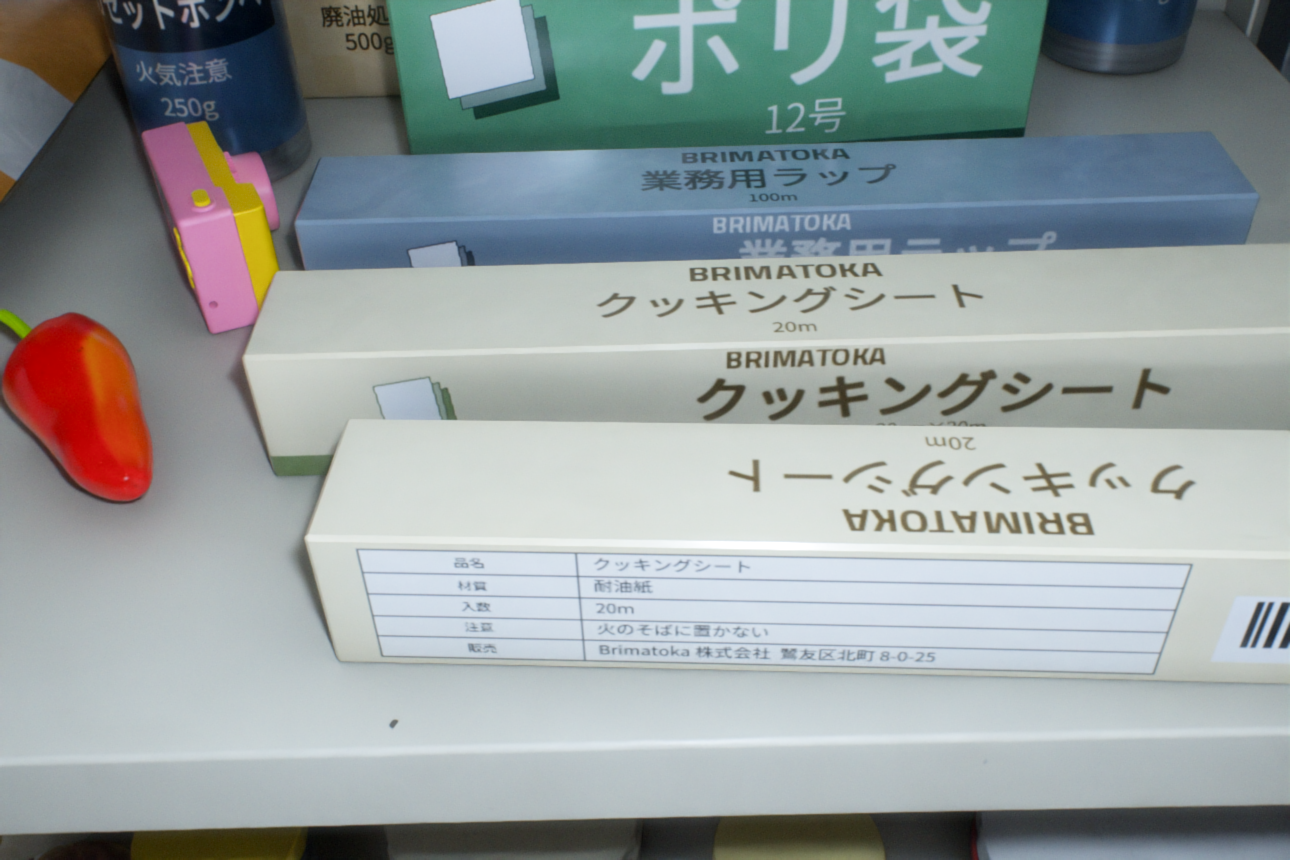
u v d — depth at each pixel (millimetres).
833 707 320
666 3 458
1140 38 579
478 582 313
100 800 325
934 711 319
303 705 325
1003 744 314
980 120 501
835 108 491
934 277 385
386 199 430
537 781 322
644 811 331
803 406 376
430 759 316
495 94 473
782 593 310
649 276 389
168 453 403
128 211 520
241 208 429
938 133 503
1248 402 376
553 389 371
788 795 327
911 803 329
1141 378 370
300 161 542
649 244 426
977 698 321
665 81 477
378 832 663
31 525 379
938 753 316
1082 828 508
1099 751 316
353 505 314
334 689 329
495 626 323
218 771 318
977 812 523
